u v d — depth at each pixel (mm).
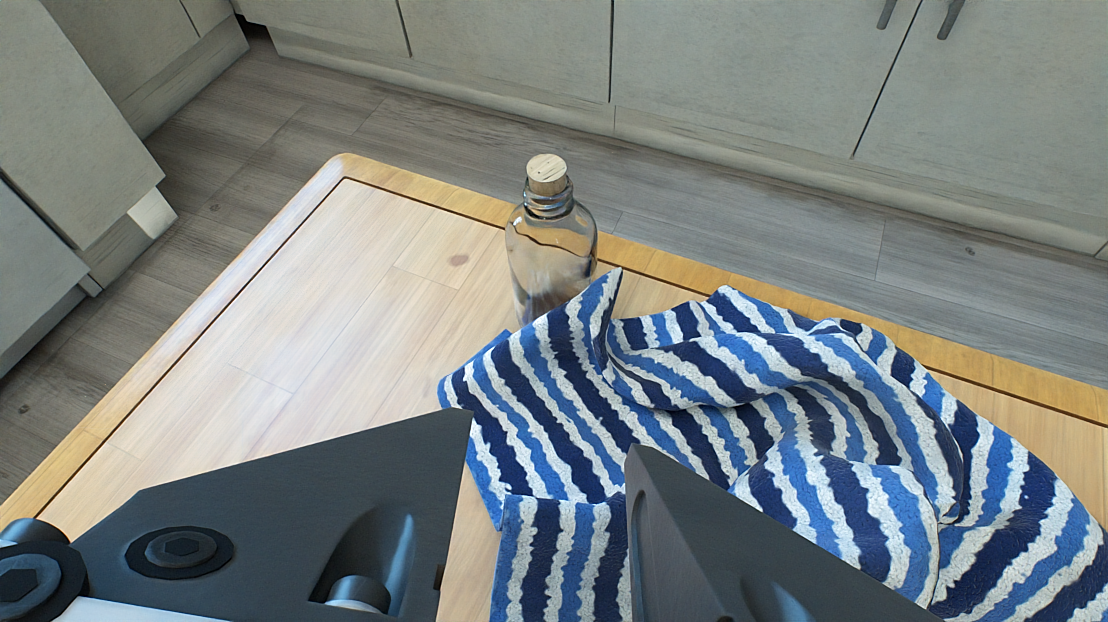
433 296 334
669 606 81
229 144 1577
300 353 318
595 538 235
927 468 233
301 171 1506
